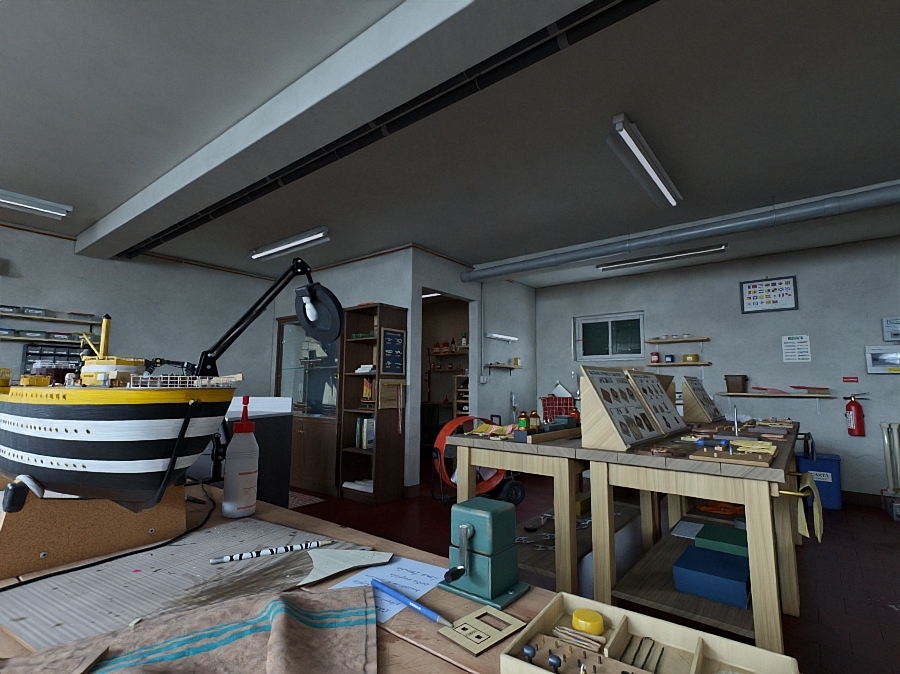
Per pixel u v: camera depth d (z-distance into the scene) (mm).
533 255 4619
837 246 4325
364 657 395
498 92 2115
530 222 3769
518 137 2491
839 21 1724
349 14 1686
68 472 546
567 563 1629
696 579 1496
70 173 2990
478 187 3114
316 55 1893
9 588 533
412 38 1581
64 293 4155
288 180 2789
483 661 398
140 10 1690
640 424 1780
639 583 1579
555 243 4315
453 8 1468
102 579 556
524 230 3962
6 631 447
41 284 4038
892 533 3291
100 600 502
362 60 1748
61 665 376
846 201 2966
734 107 2230
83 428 501
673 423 2155
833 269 4326
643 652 410
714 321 4891
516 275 4877
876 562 2733
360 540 701
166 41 1835
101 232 3750
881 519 3638
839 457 3979
